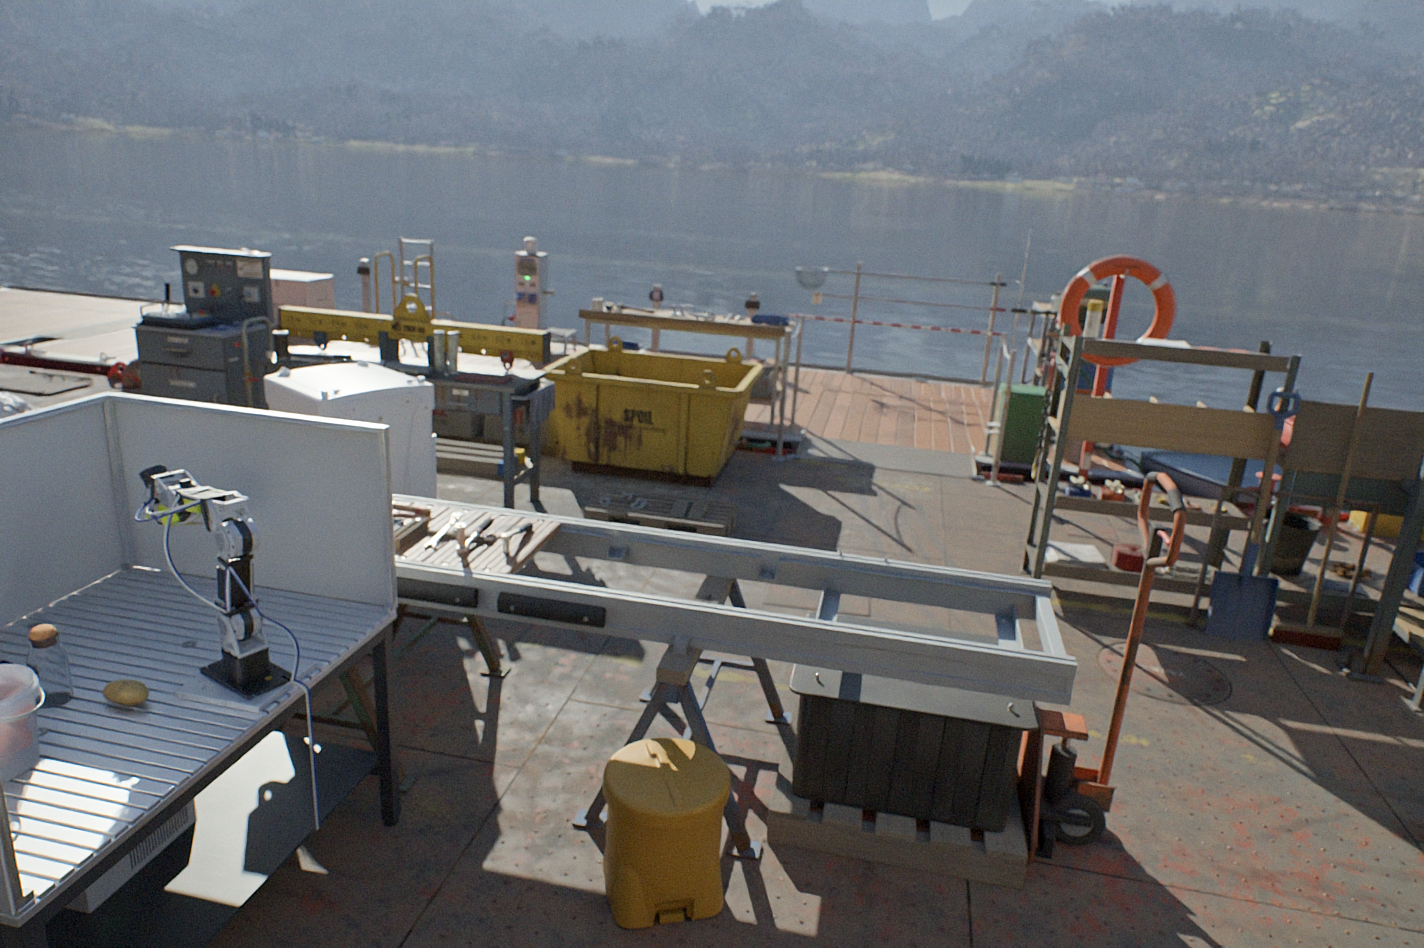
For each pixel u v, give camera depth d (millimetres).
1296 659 4461
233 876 2432
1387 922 2852
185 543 2909
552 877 2823
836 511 6034
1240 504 6580
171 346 5651
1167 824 3233
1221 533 5041
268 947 2516
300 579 2856
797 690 2907
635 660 4081
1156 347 4458
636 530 3465
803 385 9543
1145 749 3662
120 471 2873
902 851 2935
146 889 2373
